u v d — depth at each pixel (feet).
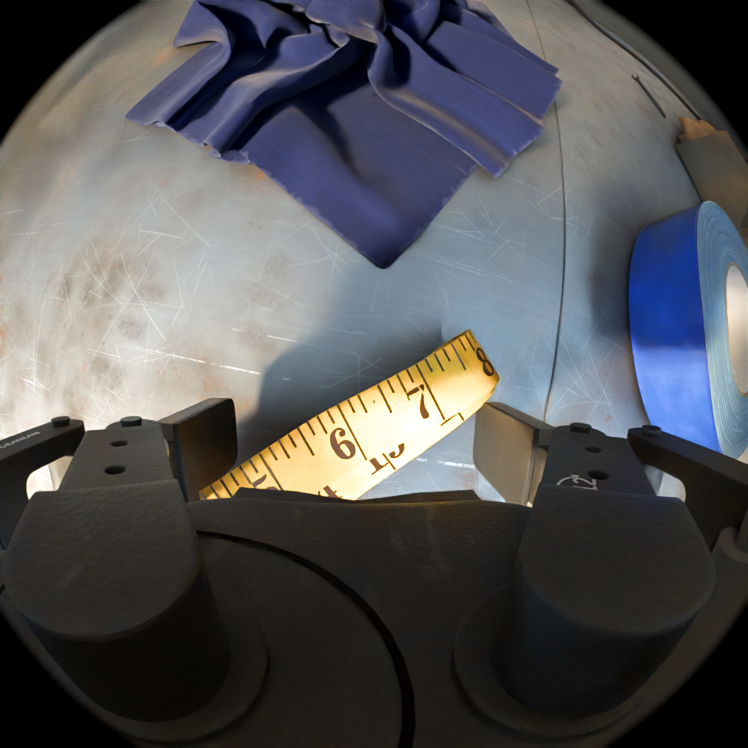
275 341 0.371
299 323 0.374
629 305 0.428
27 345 0.314
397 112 0.375
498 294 0.404
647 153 0.456
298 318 0.373
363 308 0.383
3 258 0.291
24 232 0.298
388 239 0.378
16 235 0.294
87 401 0.337
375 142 0.373
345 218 0.370
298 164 0.347
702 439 0.331
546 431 0.221
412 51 0.308
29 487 0.316
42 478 0.322
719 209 0.298
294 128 0.324
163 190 0.342
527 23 0.411
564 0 0.433
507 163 0.389
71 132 0.298
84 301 0.331
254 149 0.321
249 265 0.364
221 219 0.356
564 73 0.422
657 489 0.165
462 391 0.316
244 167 0.356
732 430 0.304
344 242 0.377
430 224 0.390
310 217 0.371
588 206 0.425
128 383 0.347
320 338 0.377
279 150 0.333
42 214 0.305
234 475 0.254
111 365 0.342
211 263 0.357
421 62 0.317
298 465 0.287
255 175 0.359
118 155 0.324
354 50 0.311
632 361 0.442
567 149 0.419
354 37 0.306
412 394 0.311
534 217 0.410
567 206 0.418
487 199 0.399
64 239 0.318
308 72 0.285
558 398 0.421
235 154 0.349
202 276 0.356
